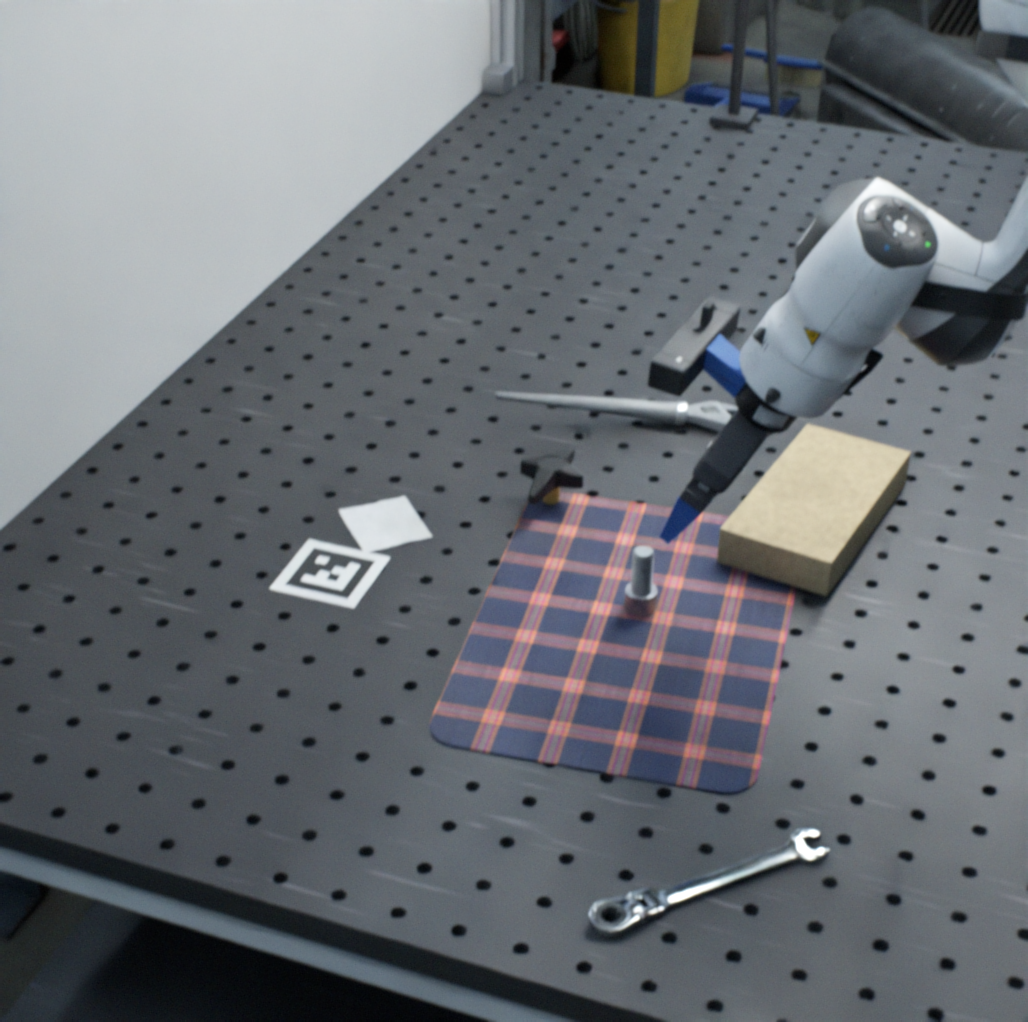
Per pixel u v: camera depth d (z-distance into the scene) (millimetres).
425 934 1354
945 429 1969
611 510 1827
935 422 1981
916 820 1462
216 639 1647
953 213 2435
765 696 1586
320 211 2328
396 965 1366
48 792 1477
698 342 1487
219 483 1862
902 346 2124
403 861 1417
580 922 1366
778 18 5244
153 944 1977
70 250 1800
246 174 2116
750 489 1865
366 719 1557
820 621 1680
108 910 2018
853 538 1735
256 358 2081
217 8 1973
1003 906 1385
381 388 2028
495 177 2516
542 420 1974
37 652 1628
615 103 2752
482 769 1506
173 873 1403
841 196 1445
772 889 1396
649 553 1652
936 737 1553
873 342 1399
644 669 1616
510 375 2055
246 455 1907
